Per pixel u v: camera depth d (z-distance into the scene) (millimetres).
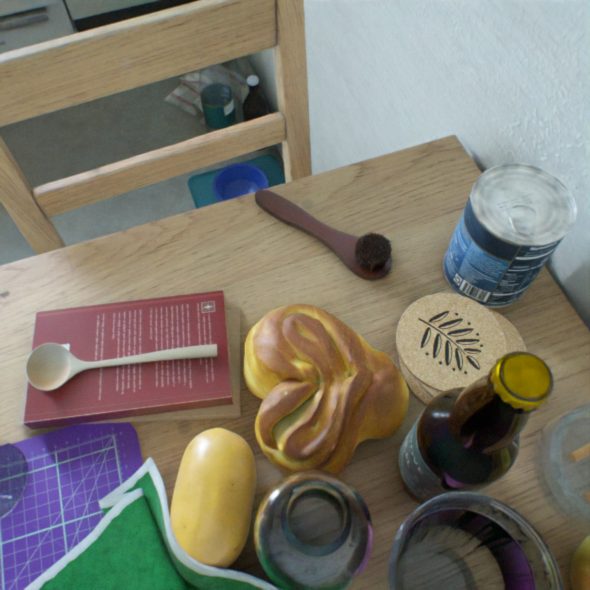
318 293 576
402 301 571
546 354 541
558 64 505
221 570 420
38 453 498
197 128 1707
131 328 534
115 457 496
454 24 639
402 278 584
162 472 492
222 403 509
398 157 662
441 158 661
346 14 921
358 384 480
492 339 531
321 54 1095
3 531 468
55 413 493
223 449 447
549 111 535
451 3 632
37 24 1771
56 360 516
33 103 615
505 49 568
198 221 621
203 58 653
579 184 527
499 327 536
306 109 758
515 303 568
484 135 650
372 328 557
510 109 590
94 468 492
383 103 890
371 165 657
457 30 637
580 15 465
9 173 659
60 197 714
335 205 630
